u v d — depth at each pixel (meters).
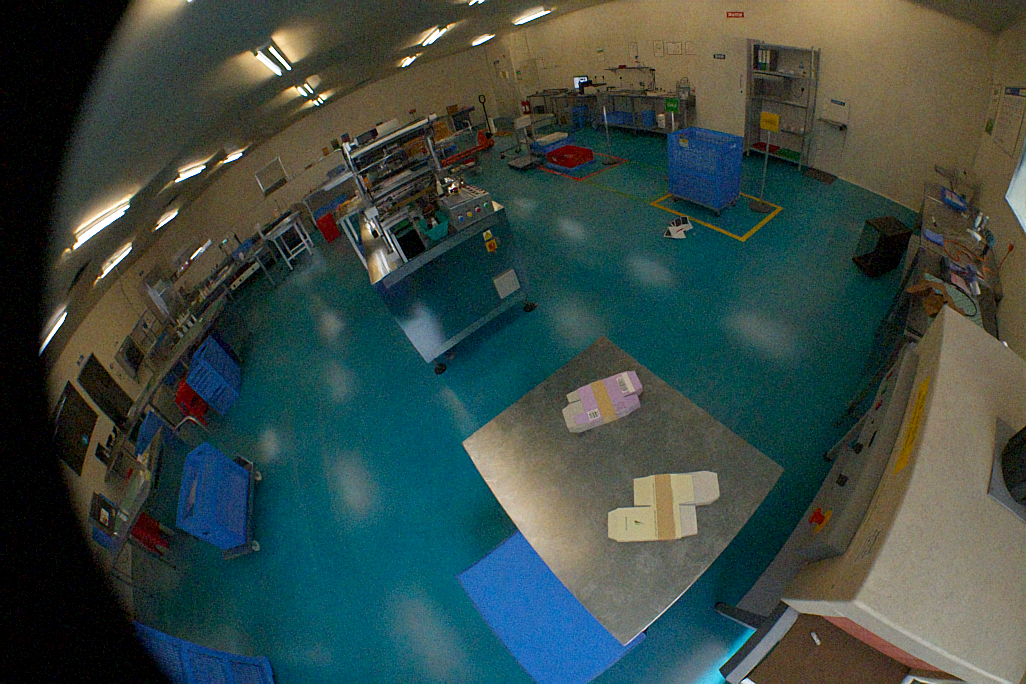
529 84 7.441
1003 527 0.219
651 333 2.132
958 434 0.381
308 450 1.591
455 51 7.127
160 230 2.236
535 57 6.849
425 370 2.079
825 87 3.171
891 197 3.329
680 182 3.127
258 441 1.594
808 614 0.448
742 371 1.846
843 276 2.339
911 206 3.146
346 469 1.516
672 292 2.391
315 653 0.587
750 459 0.600
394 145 1.566
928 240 1.407
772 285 2.342
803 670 0.349
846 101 3.060
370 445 1.653
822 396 1.644
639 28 4.525
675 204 3.375
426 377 2.034
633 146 5.049
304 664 0.491
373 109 6.788
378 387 1.993
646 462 0.626
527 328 2.277
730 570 1.102
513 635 0.744
